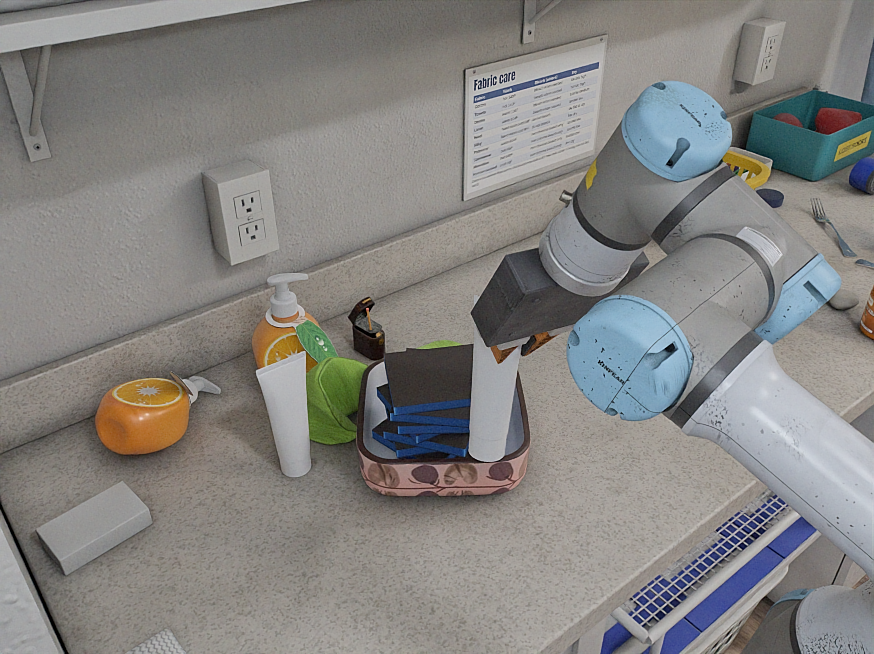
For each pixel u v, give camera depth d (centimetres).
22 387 95.3
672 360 37.9
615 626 127.7
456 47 115.7
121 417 91.3
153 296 103.1
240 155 101.8
